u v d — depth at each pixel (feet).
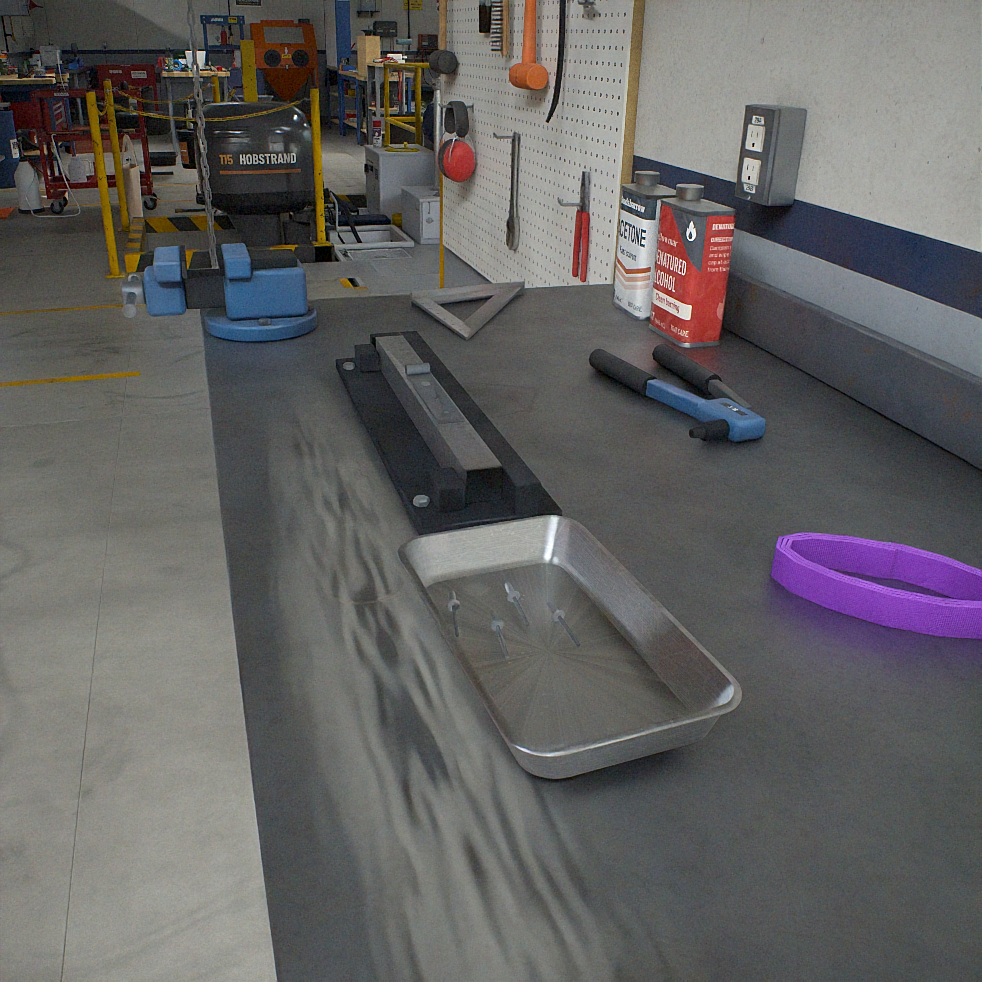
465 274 8.640
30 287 16.659
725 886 1.455
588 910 1.410
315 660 1.960
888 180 3.276
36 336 13.978
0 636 7.042
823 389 3.571
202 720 6.250
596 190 5.463
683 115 4.578
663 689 1.839
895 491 2.766
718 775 1.679
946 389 3.012
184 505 9.076
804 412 3.340
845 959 1.336
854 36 3.345
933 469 2.916
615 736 1.560
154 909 4.871
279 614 2.111
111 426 10.840
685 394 3.275
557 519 2.268
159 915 4.838
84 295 16.190
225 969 4.564
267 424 3.126
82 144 35.358
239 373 3.585
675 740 1.656
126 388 11.999
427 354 3.417
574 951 1.344
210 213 7.601
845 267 3.559
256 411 3.231
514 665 1.900
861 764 1.710
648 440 3.074
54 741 6.014
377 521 2.526
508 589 2.098
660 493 2.721
